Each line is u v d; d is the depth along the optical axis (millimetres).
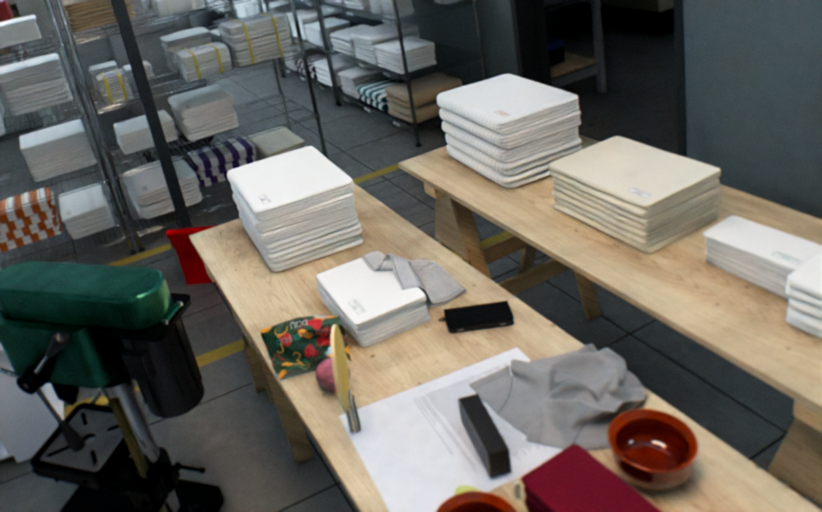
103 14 3633
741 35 2738
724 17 2786
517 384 1353
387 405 1370
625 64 5164
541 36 4148
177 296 1669
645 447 1137
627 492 996
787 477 1317
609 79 4923
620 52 5457
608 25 6191
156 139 3530
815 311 1280
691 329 1402
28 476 2266
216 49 3664
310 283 1856
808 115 2569
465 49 4685
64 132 3772
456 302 1656
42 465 1841
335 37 5175
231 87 6584
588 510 981
